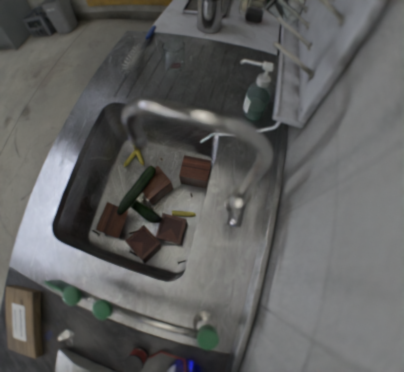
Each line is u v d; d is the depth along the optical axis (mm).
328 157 305
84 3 1924
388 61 171
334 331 175
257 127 633
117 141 819
